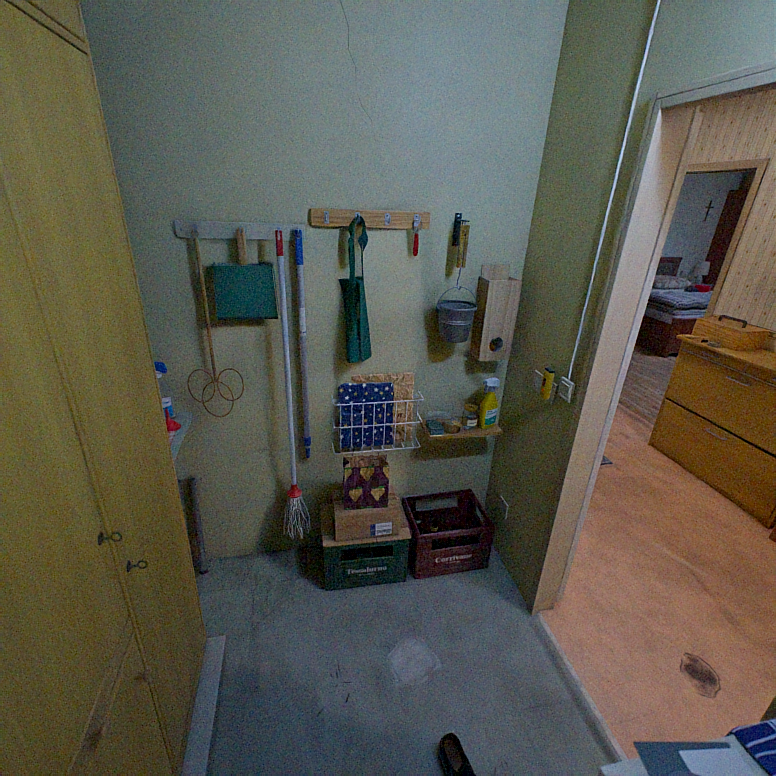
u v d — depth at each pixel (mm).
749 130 2897
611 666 1805
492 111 1651
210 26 1385
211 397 1843
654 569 2292
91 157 984
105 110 1415
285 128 1535
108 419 995
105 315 1007
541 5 1548
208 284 1691
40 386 742
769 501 2608
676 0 1145
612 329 1470
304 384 1894
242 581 2114
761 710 1683
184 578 1546
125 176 1496
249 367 1860
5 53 706
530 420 1939
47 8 843
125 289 1134
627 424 3784
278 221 1651
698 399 3021
